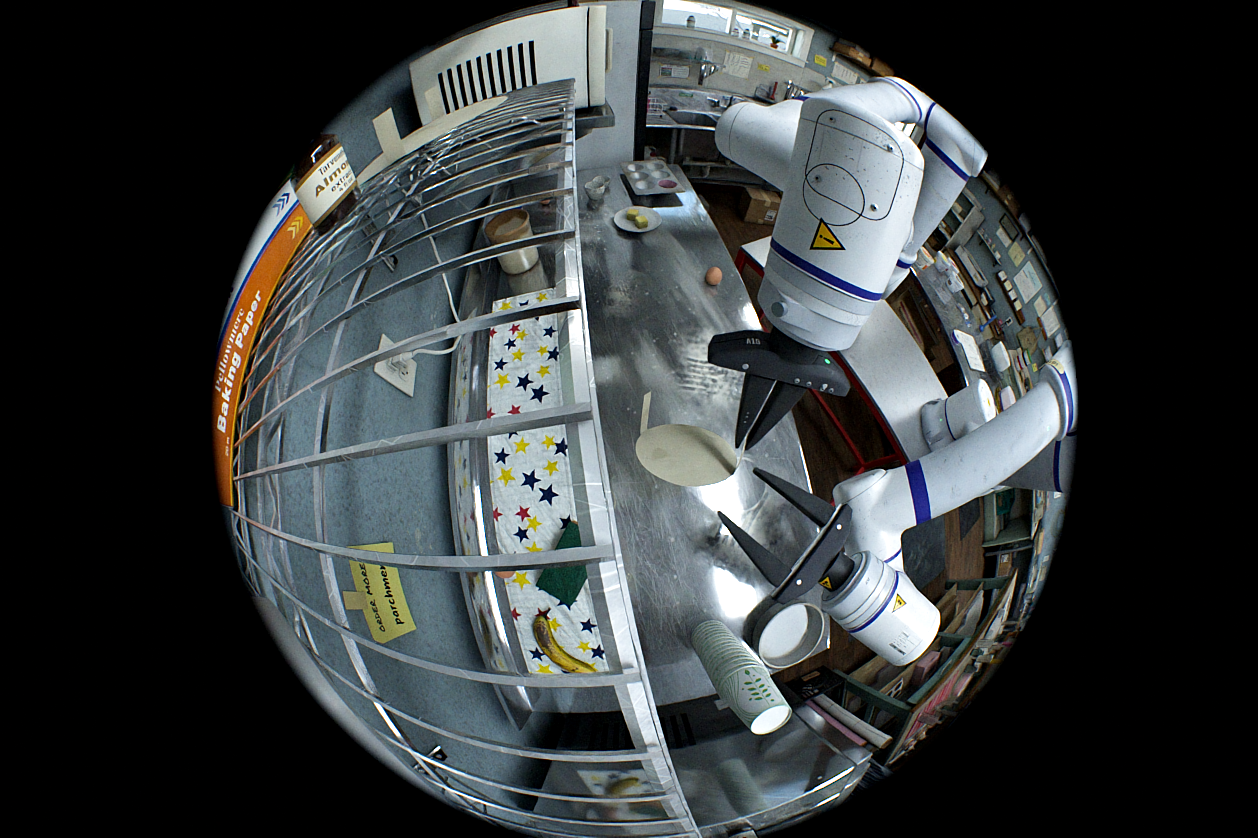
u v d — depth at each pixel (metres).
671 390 0.672
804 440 1.599
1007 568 0.811
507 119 0.113
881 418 0.737
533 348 0.689
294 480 0.145
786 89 1.058
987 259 1.124
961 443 0.253
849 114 0.070
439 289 0.551
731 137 0.225
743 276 1.941
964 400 0.528
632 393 0.666
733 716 0.432
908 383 0.762
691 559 0.567
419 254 0.446
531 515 0.576
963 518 1.447
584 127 0.344
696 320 0.733
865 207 0.113
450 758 0.128
